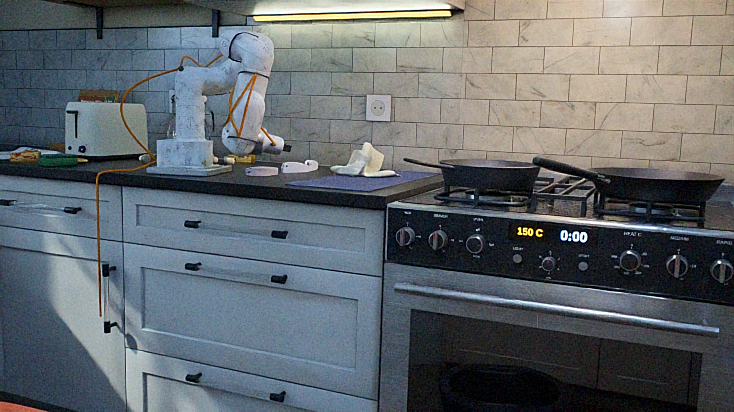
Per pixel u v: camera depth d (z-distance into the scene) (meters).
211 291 1.893
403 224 1.605
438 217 1.568
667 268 1.363
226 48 1.841
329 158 2.369
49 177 2.048
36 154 2.217
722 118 1.874
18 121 2.947
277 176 1.990
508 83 2.094
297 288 1.772
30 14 2.857
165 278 1.953
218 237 1.854
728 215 1.575
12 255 2.194
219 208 1.841
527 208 1.590
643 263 1.403
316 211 1.723
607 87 1.982
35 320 2.187
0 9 2.923
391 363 1.653
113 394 2.078
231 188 1.790
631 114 1.965
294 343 1.804
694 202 1.499
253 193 1.765
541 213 1.518
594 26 1.977
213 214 1.860
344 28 2.290
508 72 2.090
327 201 1.682
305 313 1.780
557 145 2.057
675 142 1.927
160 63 2.610
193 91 1.953
